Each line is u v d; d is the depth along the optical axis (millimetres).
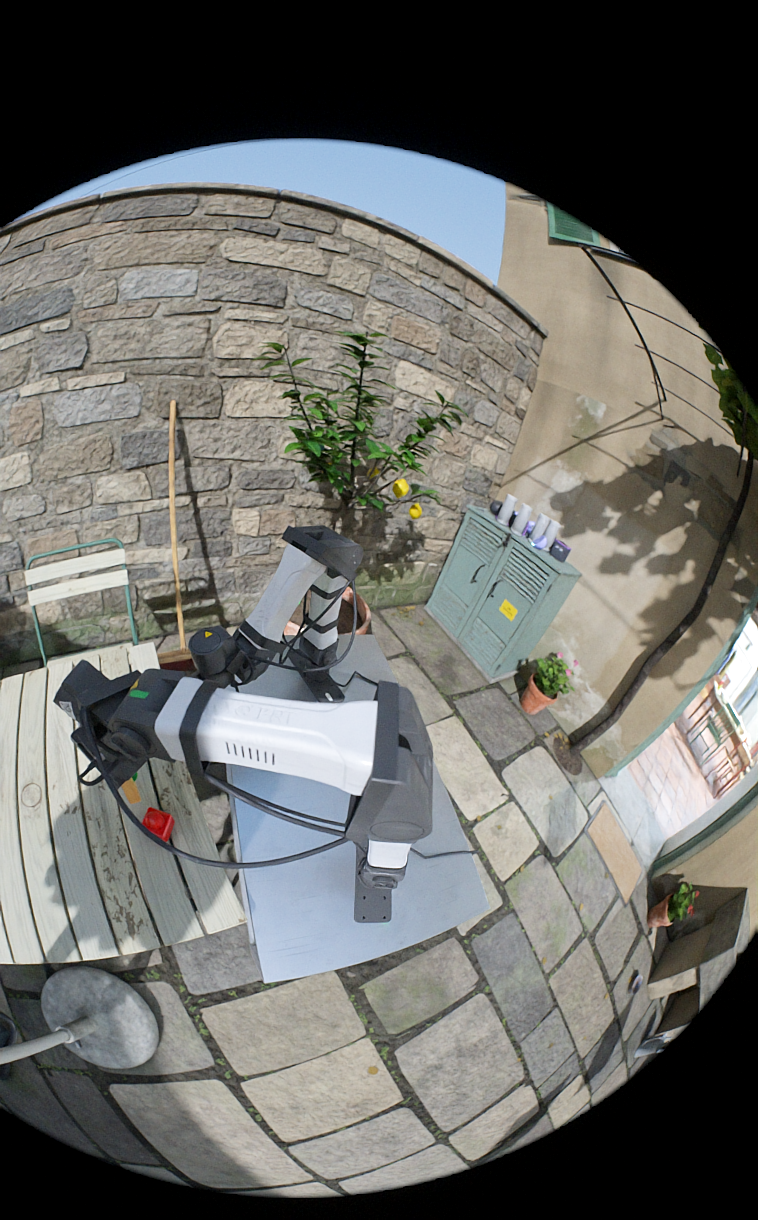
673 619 983
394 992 781
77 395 805
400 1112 310
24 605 1345
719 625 663
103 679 312
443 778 1493
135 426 1030
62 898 381
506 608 1819
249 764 275
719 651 680
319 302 810
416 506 1229
